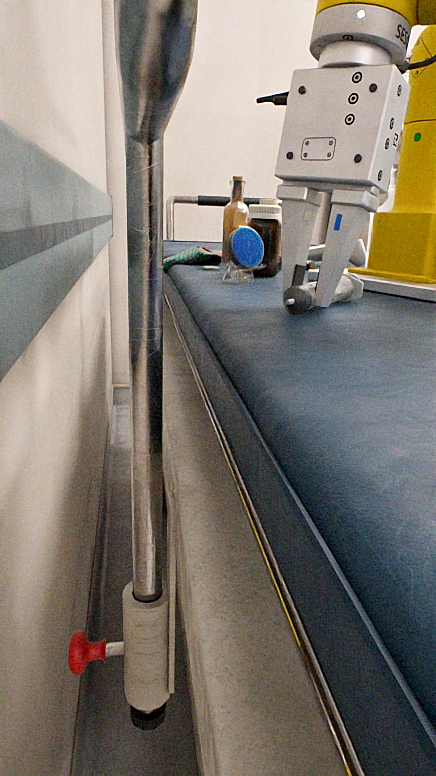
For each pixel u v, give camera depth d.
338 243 0.443
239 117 2.138
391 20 0.393
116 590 1.267
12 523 0.418
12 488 0.420
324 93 0.425
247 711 0.180
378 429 0.218
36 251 0.412
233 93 2.107
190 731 0.929
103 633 1.137
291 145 0.446
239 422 0.319
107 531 1.496
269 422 0.249
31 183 0.400
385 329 0.412
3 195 0.311
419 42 0.592
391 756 0.130
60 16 0.761
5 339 0.311
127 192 0.269
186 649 0.849
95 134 1.499
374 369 0.304
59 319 0.704
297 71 0.436
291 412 0.240
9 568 0.406
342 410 0.235
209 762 0.185
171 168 2.160
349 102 0.415
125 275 2.268
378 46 0.406
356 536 0.158
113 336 2.345
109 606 1.215
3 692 0.382
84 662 0.350
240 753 0.166
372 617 0.139
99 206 1.263
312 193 0.458
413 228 0.603
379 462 0.192
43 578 0.554
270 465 0.223
